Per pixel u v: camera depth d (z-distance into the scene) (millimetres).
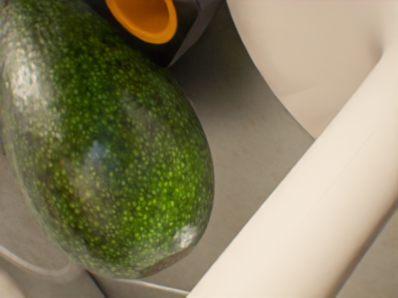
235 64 283
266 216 155
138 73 272
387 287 315
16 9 287
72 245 270
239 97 294
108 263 270
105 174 258
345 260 153
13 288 119
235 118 303
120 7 274
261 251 148
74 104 262
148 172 260
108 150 259
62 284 476
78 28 277
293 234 150
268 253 147
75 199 261
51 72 268
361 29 216
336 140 166
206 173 277
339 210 155
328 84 244
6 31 285
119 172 258
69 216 264
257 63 266
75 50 271
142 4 279
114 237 262
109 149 259
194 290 148
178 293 434
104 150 259
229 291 143
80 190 260
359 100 175
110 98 263
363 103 173
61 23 278
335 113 253
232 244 154
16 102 272
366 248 160
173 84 283
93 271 279
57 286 474
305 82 252
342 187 157
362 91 178
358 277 322
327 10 222
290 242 149
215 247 377
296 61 248
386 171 163
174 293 437
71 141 260
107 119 261
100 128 260
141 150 261
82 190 259
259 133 301
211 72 294
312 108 260
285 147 297
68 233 267
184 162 268
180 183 266
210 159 283
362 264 315
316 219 152
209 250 382
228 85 293
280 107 284
